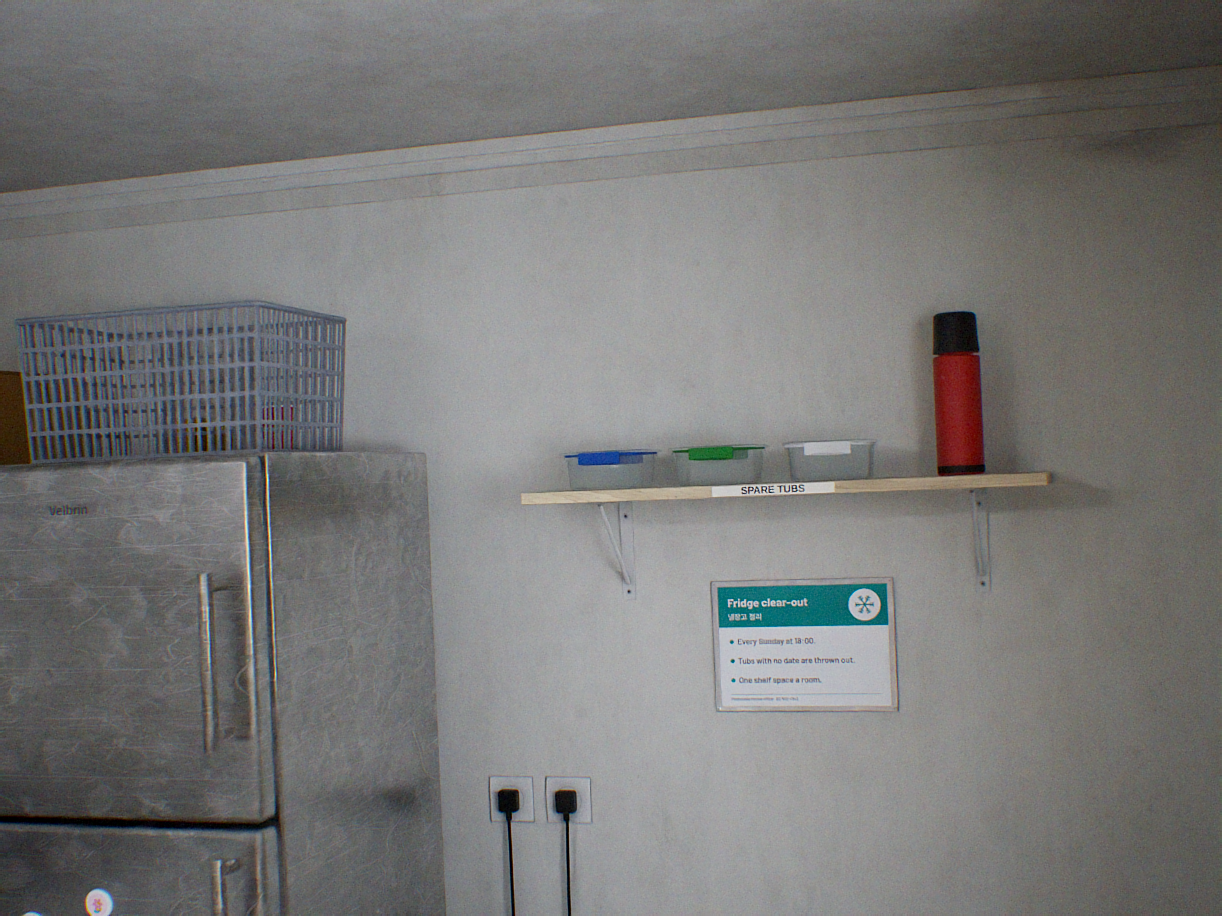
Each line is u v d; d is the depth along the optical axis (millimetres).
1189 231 2648
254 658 2332
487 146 2984
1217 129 2635
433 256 3022
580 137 2934
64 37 2194
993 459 2738
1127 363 2677
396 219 3043
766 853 2849
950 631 2759
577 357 2944
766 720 2849
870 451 2796
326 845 2513
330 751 2541
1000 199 2733
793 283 2833
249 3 2083
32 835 2433
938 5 2228
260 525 2362
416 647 2878
